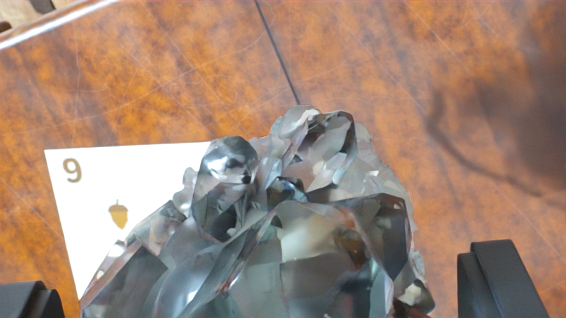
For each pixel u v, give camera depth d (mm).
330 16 224
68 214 260
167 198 252
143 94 242
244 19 228
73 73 243
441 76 225
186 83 238
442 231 241
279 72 232
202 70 236
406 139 233
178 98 240
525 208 234
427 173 235
